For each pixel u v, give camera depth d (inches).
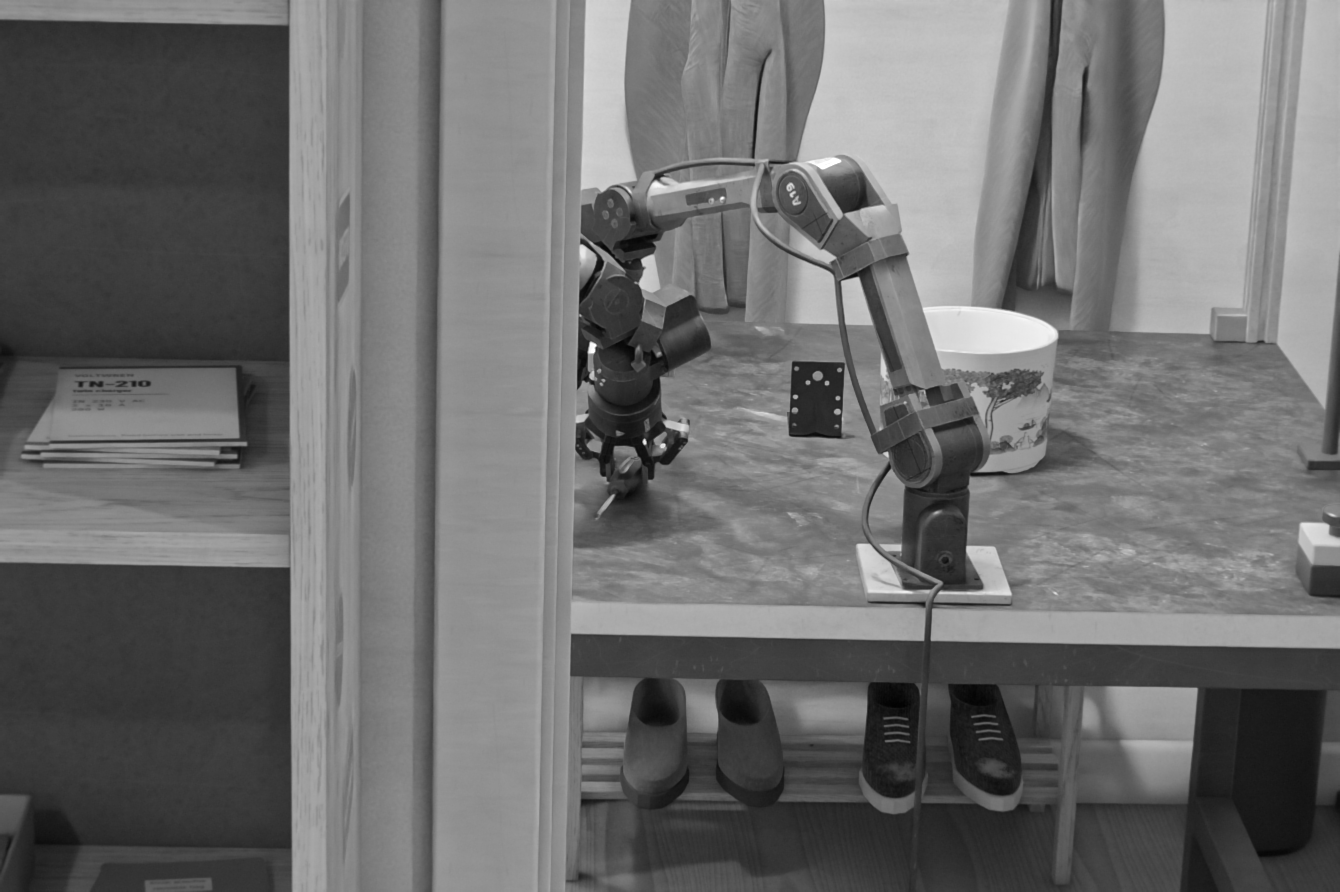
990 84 178.41
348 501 73.63
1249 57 178.72
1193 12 177.81
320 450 65.09
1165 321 182.95
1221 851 163.55
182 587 79.57
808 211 127.16
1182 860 173.09
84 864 80.29
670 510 135.37
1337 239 182.06
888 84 178.11
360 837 81.87
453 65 75.89
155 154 76.37
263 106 76.17
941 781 181.61
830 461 142.51
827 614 125.27
